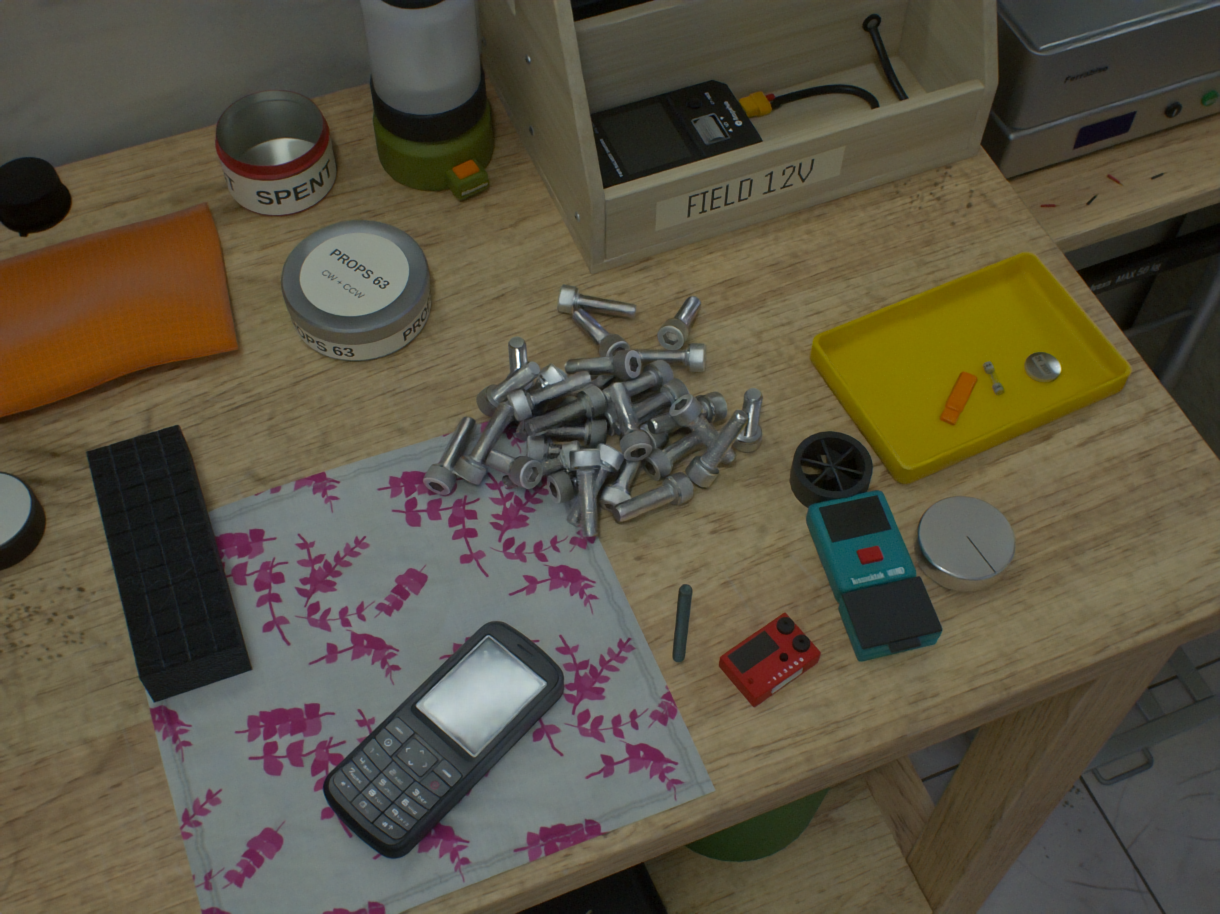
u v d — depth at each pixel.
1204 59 0.985
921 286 0.861
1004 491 0.784
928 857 1.212
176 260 0.858
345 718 0.709
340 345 0.814
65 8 0.848
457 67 0.831
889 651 0.725
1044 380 0.818
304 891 0.663
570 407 0.780
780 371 0.826
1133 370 0.829
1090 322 0.825
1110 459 0.796
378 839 0.661
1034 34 0.919
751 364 0.829
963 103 0.871
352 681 0.720
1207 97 1.018
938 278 0.864
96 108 0.911
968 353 0.831
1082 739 0.941
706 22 0.865
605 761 0.699
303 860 0.671
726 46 0.887
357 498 0.777
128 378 0.820
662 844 0.691
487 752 0.684
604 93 0.879
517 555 0.759
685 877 1.254
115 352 0.799
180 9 0.878
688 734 0.706
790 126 0.919
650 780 0.694
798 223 0.887
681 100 0.880
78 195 0.895
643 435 0.761
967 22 0.864
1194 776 1.496
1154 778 1.495
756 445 0.792
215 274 0.850
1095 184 1.016
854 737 0.707
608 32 0.841
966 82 0.869
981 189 0.904
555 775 0.695
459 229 0.882
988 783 1.043
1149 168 1.025
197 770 0.694
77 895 0.663
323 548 0.760
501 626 0.719
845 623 0.734
